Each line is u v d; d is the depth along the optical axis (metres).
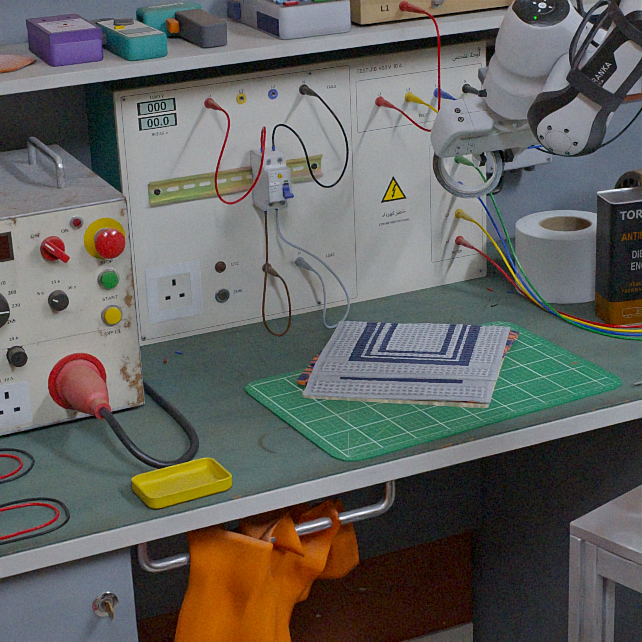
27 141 2.244
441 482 2.894
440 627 3.056
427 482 2.881
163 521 1.907
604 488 2.549
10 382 2.096
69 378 2.097
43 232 2.051
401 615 3.007
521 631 2.899
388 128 2.474
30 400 2.116
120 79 2.347
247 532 2.031
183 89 2.313
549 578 2.768
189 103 2.324
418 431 2.085
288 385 2.243
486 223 2.789
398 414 2.137
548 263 2.486
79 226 2.067
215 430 2.121
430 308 2.509
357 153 2.465
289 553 2.085
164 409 2.191
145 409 2.193
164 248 2.378
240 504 1.945
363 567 2.935
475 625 3.067
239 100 2.354
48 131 2.407
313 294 2.509
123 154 2.305
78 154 2.438
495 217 2.793
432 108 2.413
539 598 2.814
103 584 1.925
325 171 2.451
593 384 2.203
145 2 2.408
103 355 2.140
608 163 2.859
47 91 2.387
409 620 3.018
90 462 2.046
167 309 2.411
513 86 2.110
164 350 2.391
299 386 2.238
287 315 2.502
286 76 2.375
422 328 2.368
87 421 2.164
